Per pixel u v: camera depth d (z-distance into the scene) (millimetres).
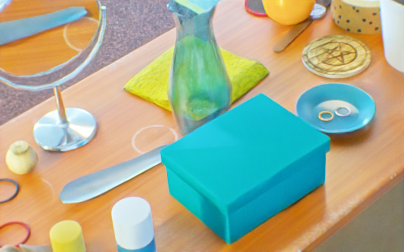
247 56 1371
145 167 1191
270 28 1423
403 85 1292
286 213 1115
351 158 1183
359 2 1371
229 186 1053
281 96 1291
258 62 1335
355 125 1219
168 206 1138
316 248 1112
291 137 1111
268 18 1445
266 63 1354
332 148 1200
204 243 1086
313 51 1354
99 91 1328
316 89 1273
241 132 1125
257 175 1064
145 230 974
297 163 1084
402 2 1261
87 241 1102
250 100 1172
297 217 1109
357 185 1144
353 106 1257
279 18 1392
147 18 2930
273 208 1103
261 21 1440
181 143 1116
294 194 1119
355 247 1187
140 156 1203
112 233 1109
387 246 1255
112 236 1105
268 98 1173
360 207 1128
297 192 1121
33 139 1255
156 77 1332
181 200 1132
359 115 1241
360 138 1212
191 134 1128
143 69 1353
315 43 1370
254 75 1317
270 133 1120
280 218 1109
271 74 1332
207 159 1091
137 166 1195
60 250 975
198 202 1095
